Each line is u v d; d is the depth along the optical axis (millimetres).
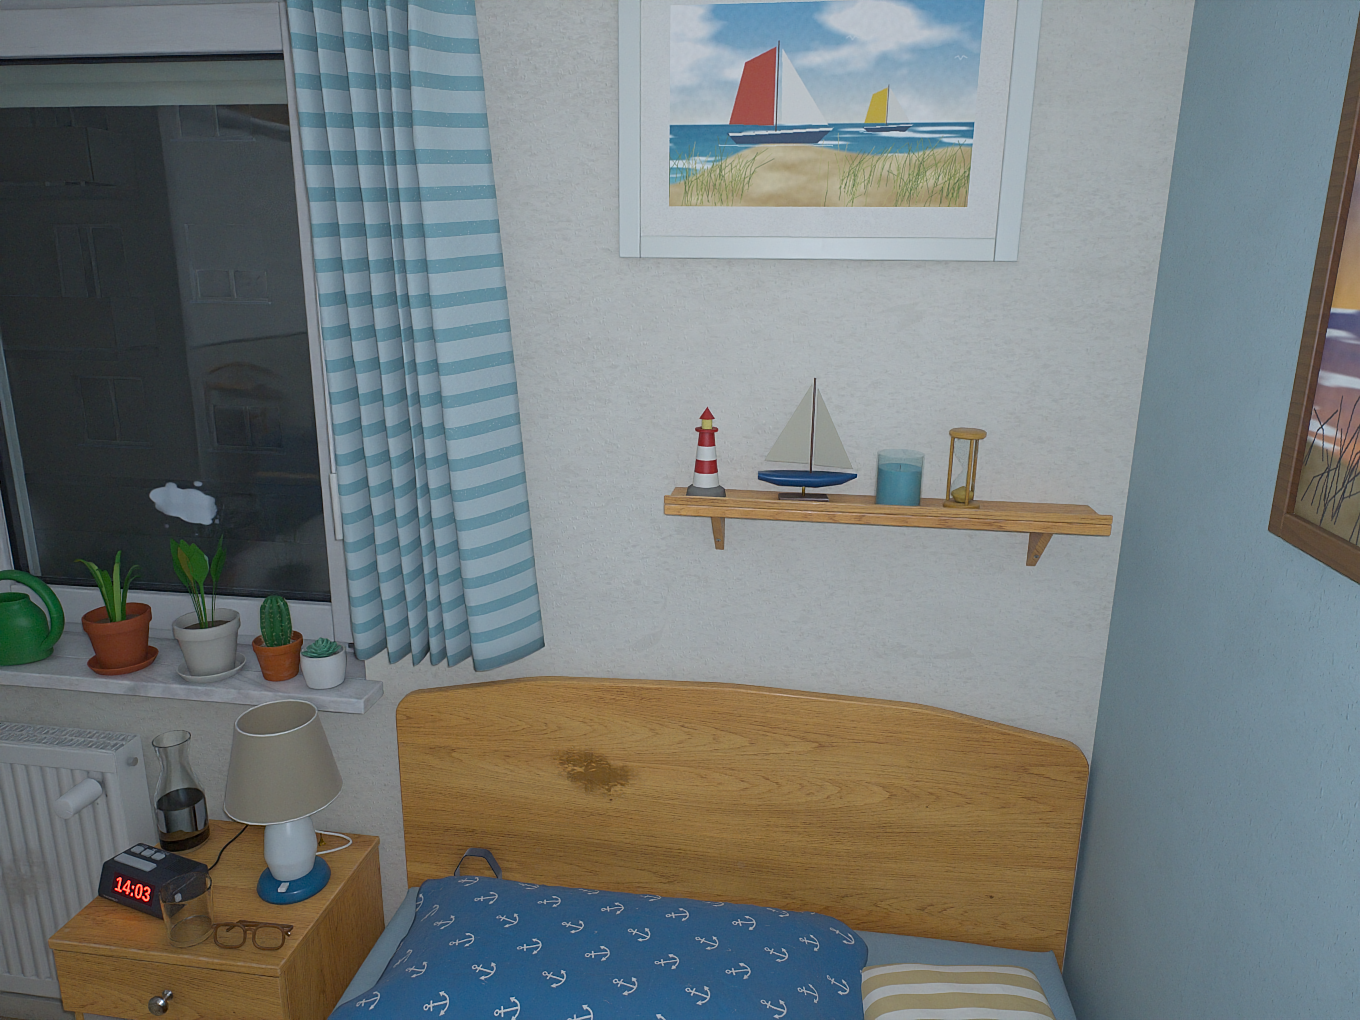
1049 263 1423
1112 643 1529
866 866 1679
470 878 1636
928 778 1619
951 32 1354
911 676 1620
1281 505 966
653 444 1583
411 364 1419
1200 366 1235
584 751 1704
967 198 1406
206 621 1771
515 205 1518
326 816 1872
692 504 1470
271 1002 1522
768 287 1492
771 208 1450
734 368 1532
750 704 1633
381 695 1768
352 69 1269
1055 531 1398
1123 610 1485
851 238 1435
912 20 1357
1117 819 1468
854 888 1694
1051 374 1463
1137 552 1435
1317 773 916
